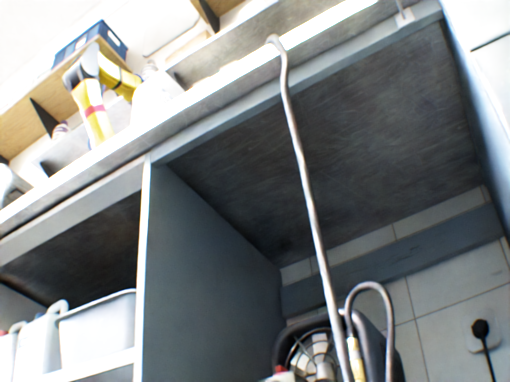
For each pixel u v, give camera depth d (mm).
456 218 1143
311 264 1351
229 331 1018
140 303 801
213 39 1720
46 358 997
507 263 1055
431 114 973
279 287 1337
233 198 1132
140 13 2693
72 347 906
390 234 1260
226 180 1082
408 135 1016
